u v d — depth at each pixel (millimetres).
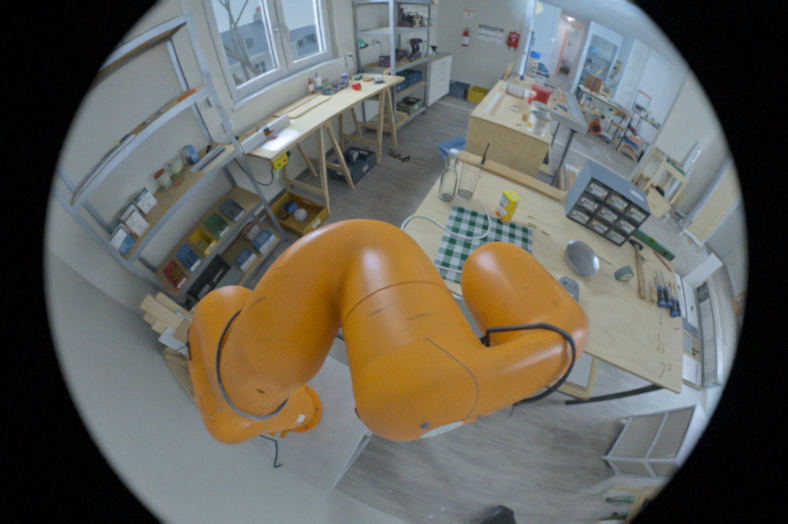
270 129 1270
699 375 893
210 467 497
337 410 479
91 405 224
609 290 643
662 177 1974
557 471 887
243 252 1607
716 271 1536
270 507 496
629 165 2741
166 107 689
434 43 3043
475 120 954
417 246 191
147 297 777
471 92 3266
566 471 872
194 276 1128
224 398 169
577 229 790
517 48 2536
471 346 117
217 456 592
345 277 171
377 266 159
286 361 152
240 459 688
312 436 441
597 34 2940
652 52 1879
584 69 4114
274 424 295
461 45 2857
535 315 152
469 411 104
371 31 1625
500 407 124
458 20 2567
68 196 401
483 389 102
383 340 120
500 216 798
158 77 626
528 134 868
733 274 1355
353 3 1398
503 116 955
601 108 2937
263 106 1420
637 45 2050
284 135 1281
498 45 2650
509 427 1099
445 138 2645
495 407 118
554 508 734
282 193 2062
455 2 2303
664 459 393
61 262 412
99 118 422
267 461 822
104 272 741
